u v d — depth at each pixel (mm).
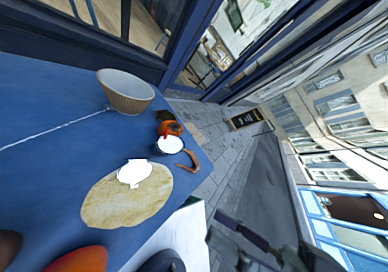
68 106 196
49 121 171
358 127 6915
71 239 137
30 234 121
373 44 3625
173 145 223
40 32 419
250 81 2105
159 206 218
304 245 94
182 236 329
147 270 228
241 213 1376
